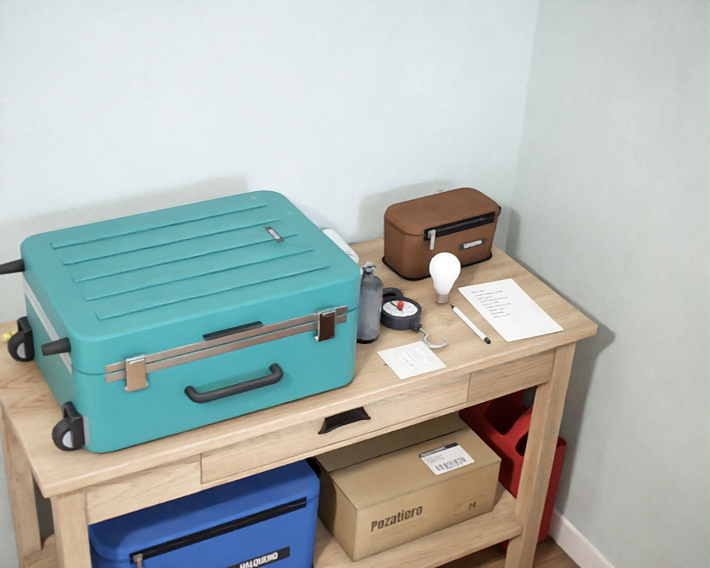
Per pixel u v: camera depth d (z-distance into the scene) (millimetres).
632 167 2238
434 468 2378
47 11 1861
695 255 2132
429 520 2393
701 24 1996
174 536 2035
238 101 2131
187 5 1985
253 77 2123
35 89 1915
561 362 2235
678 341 2222
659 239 2212
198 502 2114
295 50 2141
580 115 2345
